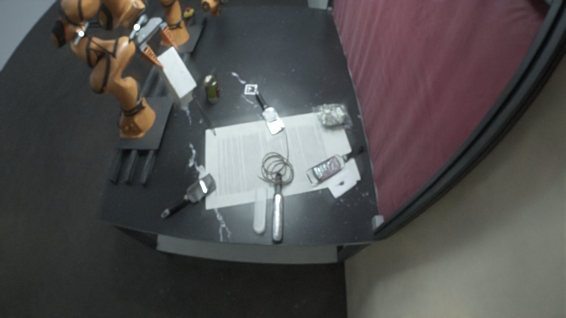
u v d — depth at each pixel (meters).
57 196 1.528
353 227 0.797
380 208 0.814
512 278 0.225
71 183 1.616
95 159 1.765
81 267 1.252
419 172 0.561
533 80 0.156
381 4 0.752
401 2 0.604
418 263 0.598
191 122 1.025
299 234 0.786
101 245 1.375
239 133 0.996
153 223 0.782
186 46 1.281
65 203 1.505
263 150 0.955
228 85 1.147
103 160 1.763
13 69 3.310
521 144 0.243
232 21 1.485
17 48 4.358
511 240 0.250
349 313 1.204
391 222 0.661
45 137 1.899
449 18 0.387
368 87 0.976
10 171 1.590
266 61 1.246
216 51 1.300
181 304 1.250
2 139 1.885
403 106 0.662
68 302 1.074
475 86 0.329
